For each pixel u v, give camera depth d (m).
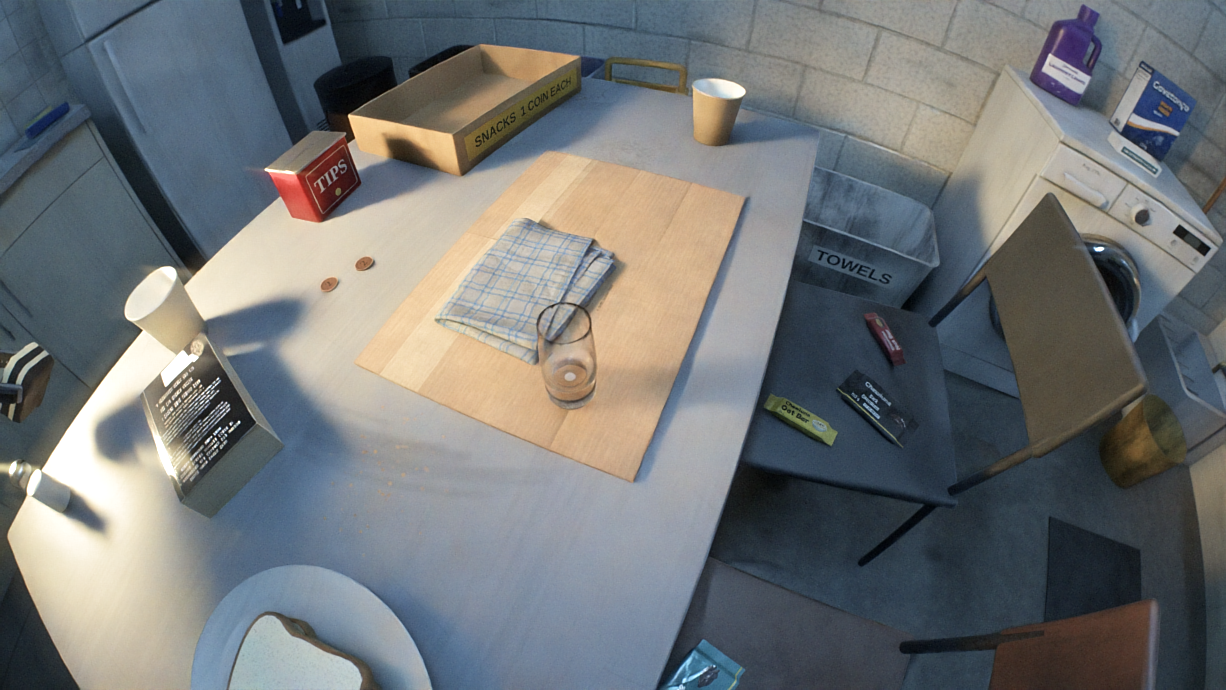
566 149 0.672
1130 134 0.787
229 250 0.538
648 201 0.588
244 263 0.521
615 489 0.370
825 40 1.227
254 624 0.252
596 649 0.295
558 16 1.488
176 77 0.950
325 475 0.361
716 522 0.355
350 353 0.440
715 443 0.397
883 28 1.119
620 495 0.367
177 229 1.292
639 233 0.549
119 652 0.225
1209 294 1.010
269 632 0.250
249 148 1.345
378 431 0.390
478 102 0.771
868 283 1.361
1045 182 0.780
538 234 0.530
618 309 0.477
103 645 0.223
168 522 0.312
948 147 1.300
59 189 0.726
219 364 0.368
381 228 0.557
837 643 0.516
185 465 0.305
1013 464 0.527
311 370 0.425
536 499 0.362
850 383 0.757
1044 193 0.798
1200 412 0.911
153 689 0.216
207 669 0.231
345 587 0.290
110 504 0.308
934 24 1.031
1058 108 0.796
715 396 0.425
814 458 0.681
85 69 0.714
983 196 1.066
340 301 0.481
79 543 0.274
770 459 0.680
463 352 0.439
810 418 0.700
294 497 0.346
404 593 0.309
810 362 0.789
